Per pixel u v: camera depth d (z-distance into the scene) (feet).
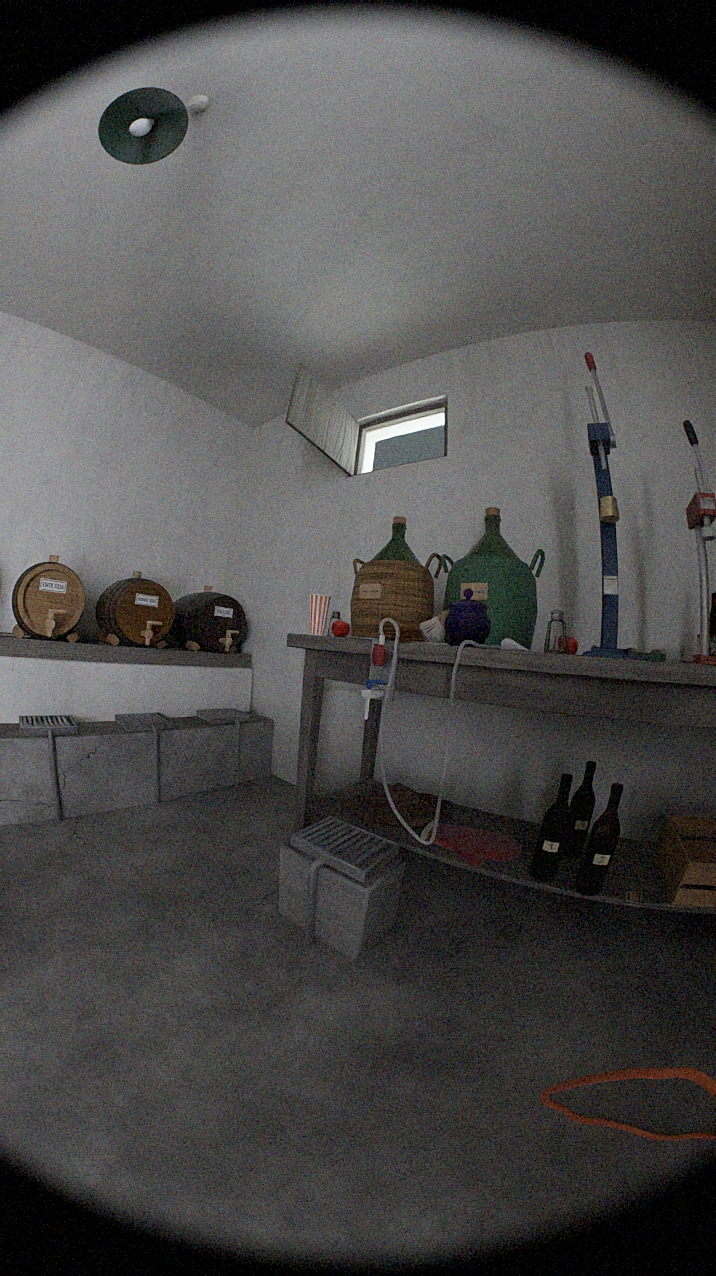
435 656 2.738
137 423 5.457
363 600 3.906
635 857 2.371
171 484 6.384
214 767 5.222
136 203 1.579
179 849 3.345
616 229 1.614
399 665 3.097
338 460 5.467
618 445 3.355
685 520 2.892
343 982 1.873
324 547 6.036
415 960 2.148
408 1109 0.764
